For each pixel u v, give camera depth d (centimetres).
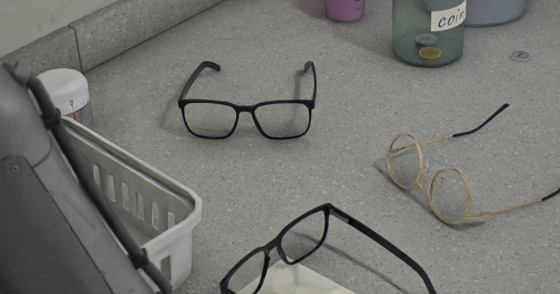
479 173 106.4
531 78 120.9
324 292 93.0
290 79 123.2
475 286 92.8
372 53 127.3
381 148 110.9
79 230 49.9
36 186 47.9
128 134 115.4
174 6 134.0
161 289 55.4
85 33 124.5
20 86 48.3
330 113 116.8
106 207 52.7
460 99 117.9
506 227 99.2
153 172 96.3
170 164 110.3
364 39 130.2
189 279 95.4
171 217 103.0
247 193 105.6
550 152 108.8
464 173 106.5
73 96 112.0
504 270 94.3
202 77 124.6
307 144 112.1
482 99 117.7
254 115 111.4
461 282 93.3
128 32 129.7
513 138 111.2
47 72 114.6
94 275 50.6
